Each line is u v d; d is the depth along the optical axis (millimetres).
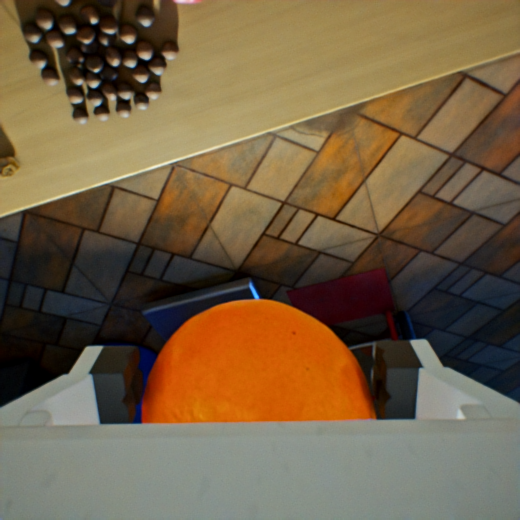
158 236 1699
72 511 83
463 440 95
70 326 2047
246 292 1803
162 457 93
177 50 355
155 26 348
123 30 343
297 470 89
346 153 1482
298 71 375
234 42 358
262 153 1471
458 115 1403
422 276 1896
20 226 1645
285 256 1792
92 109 392
